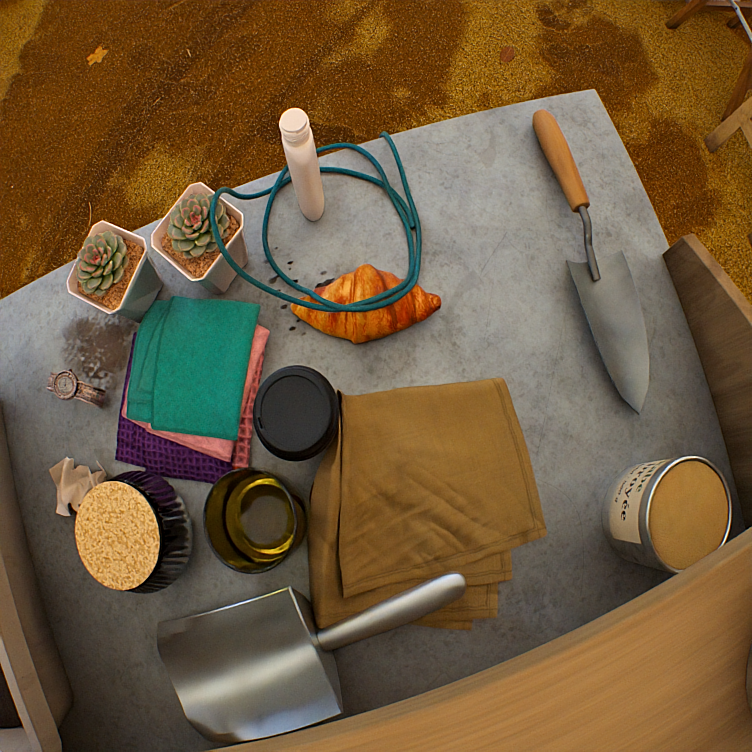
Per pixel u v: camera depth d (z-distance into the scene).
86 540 0.420
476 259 0.545
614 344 0.524
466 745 0.182
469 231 0.550
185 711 0.463
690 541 0.406
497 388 0.516
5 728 0.421
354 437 0.500
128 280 0.469
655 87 1.493
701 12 1.569
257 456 0.514
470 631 0.490
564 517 0.507
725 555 0.197
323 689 0.447
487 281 0.542
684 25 1.550
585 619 0.492
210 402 0.486
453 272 0.543
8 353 0.526
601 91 1.481
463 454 0.511
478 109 1.459
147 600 0.490
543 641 0.488
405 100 1.460
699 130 1.472
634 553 0.448
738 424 0.485
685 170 1.446
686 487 0.414
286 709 0.437
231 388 0.483
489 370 0.528
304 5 1.520
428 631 0.490
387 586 0.493
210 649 0.477
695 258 0.489
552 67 1.491
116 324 0.532
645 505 0.415
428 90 1.466
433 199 0.555
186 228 0.449
